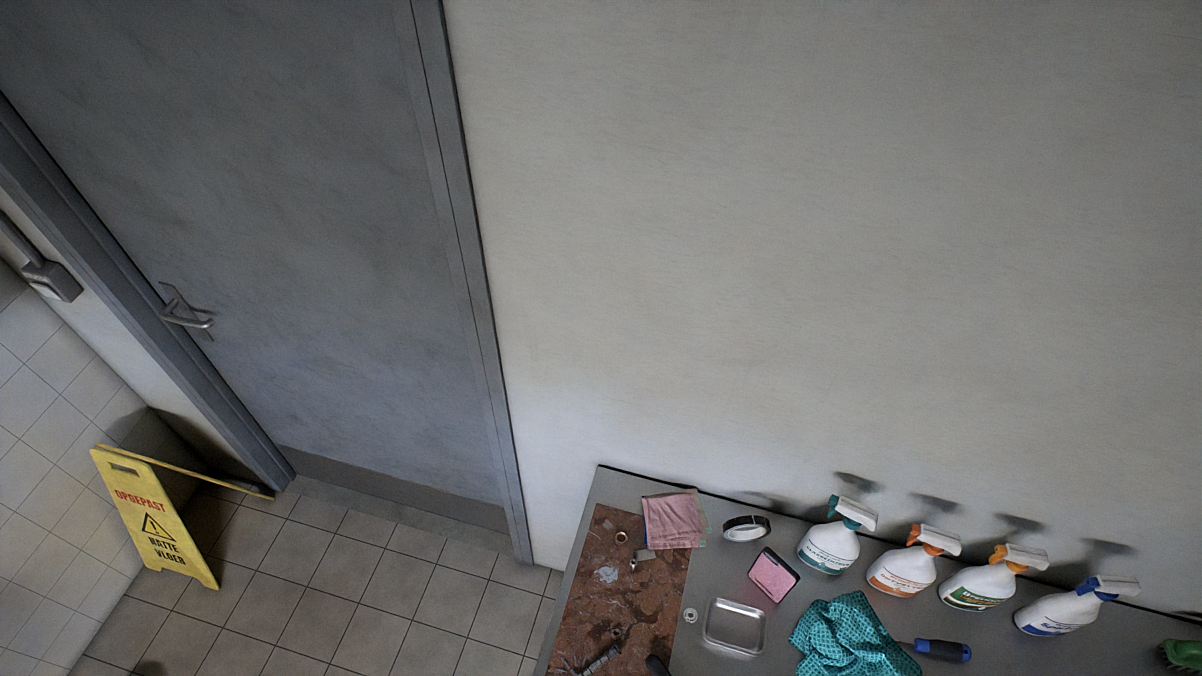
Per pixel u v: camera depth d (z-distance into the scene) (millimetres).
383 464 2194
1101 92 650
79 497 2005
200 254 1489
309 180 1189
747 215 888
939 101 701
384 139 1060
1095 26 609
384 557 2350
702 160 841
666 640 1342
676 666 1314
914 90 699
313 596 2267
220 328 1750
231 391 2061
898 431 1163
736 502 1545
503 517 2263
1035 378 972
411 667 2135
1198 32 590
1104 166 705
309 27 934
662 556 1446
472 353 1336
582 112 835
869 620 1323
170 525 2072
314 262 1387
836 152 780
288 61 992
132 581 2293
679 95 780
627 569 1428
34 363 1771
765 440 1305
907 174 776
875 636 1310
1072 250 793
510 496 1884
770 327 1047
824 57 699
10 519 1807
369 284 1393
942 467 1209
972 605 1349
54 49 1111
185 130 1178
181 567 2239
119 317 1679
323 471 2418
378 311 1466
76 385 1908
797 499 1453
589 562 1437
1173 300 807
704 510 1510
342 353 1667
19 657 1932
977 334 938
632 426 1408
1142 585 1331
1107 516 1185
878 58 684
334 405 1932
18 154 1305
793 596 1397
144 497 2007
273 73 1018
